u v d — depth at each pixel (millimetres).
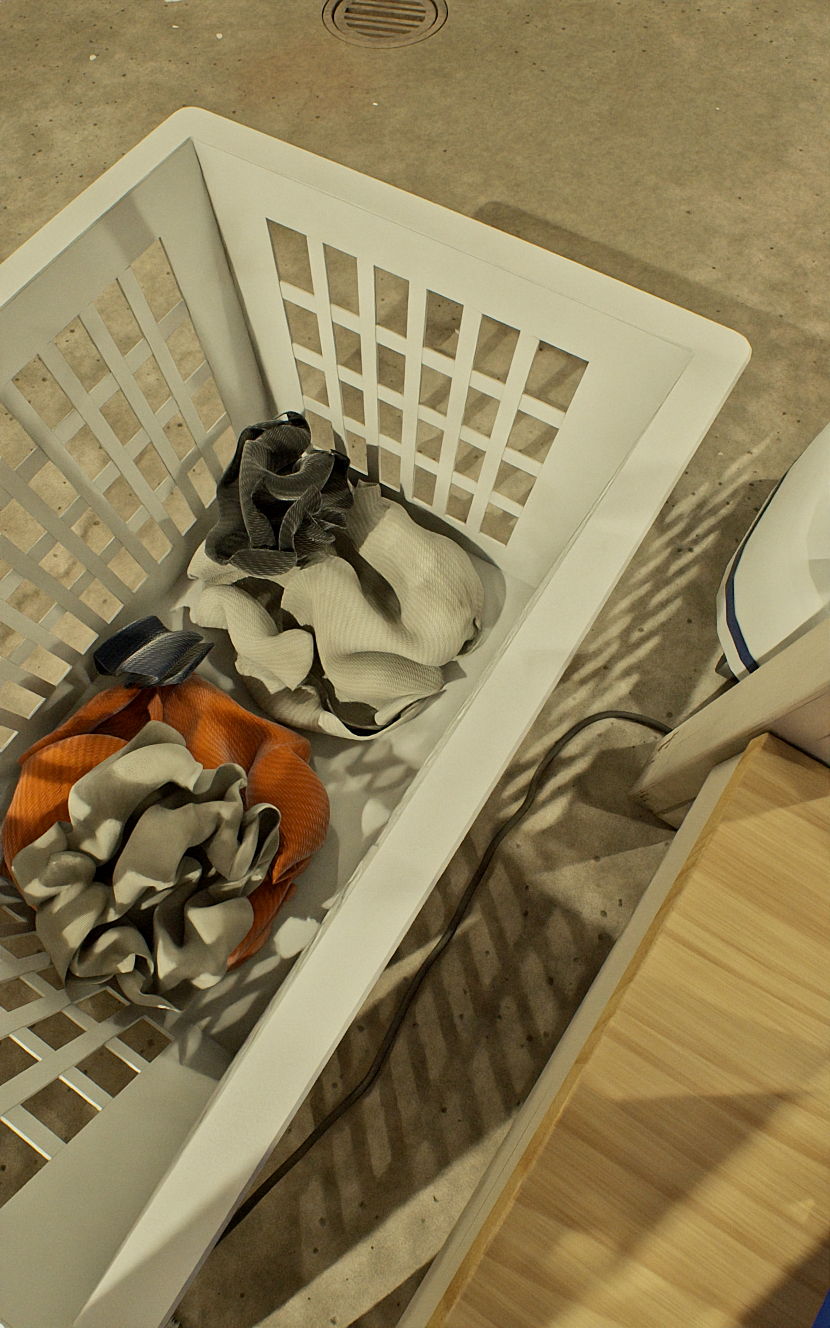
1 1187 462
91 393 452
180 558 605
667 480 331
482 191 785
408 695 543
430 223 392
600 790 550
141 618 598
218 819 443
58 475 660
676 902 296
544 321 393
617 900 522
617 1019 281
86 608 538
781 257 745
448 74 861
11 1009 501
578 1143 266
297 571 556
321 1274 444
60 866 427
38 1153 469
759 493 642
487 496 545
